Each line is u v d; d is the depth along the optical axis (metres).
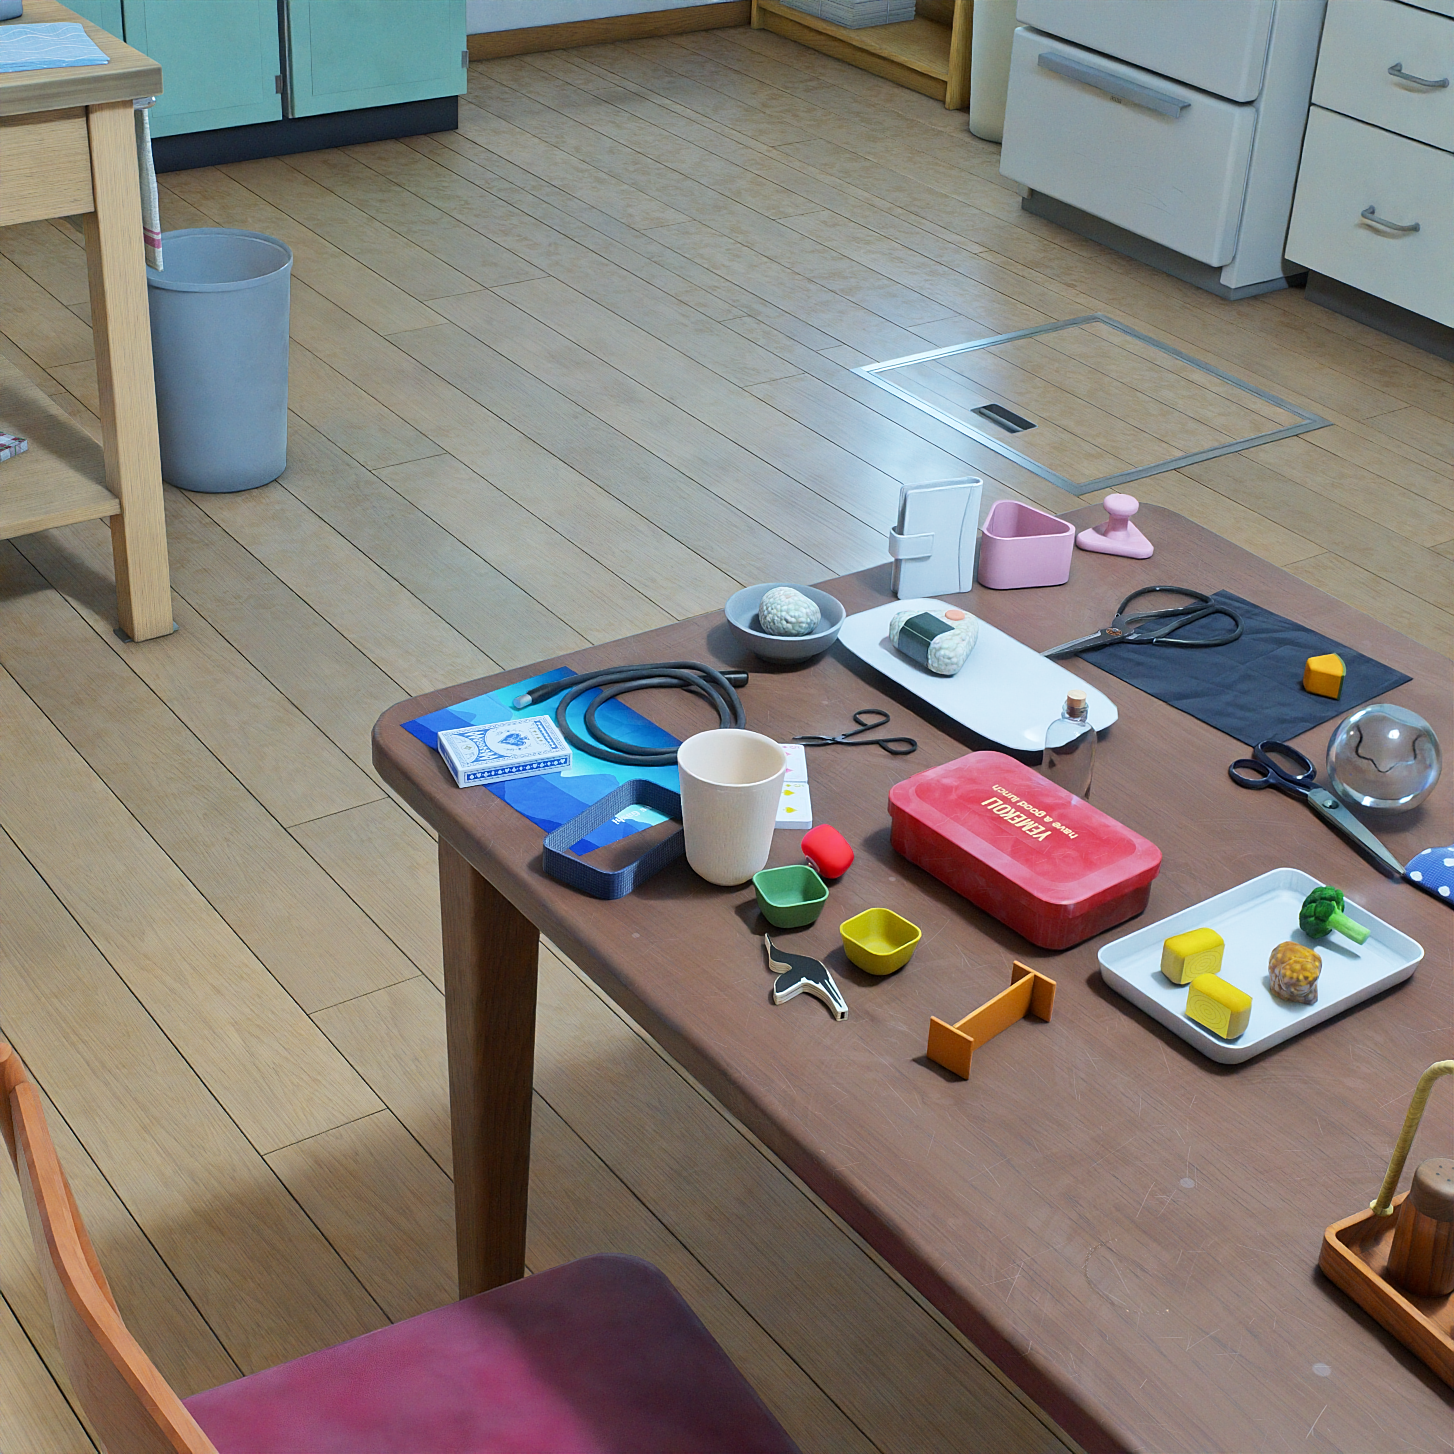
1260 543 4.081
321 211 5.299
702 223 5.352
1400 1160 1.447
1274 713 2.051
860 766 1.948
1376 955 1.750
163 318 3.888
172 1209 2.559
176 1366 2.368
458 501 4.074
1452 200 4.646
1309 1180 1.539
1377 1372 1.397
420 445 4.262
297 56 5.475
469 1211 2.185
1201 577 2.270
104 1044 2.790
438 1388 1.719
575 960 1.748
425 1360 1.743
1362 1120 1.593
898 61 6.316
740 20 6.807
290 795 3.264
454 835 1.865
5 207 3.199
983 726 1.988
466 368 4.573
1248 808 1.921
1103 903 1.735
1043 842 1.763
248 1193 2.586
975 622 2.087
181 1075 2.749
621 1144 2.683
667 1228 2.572
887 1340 2.444
